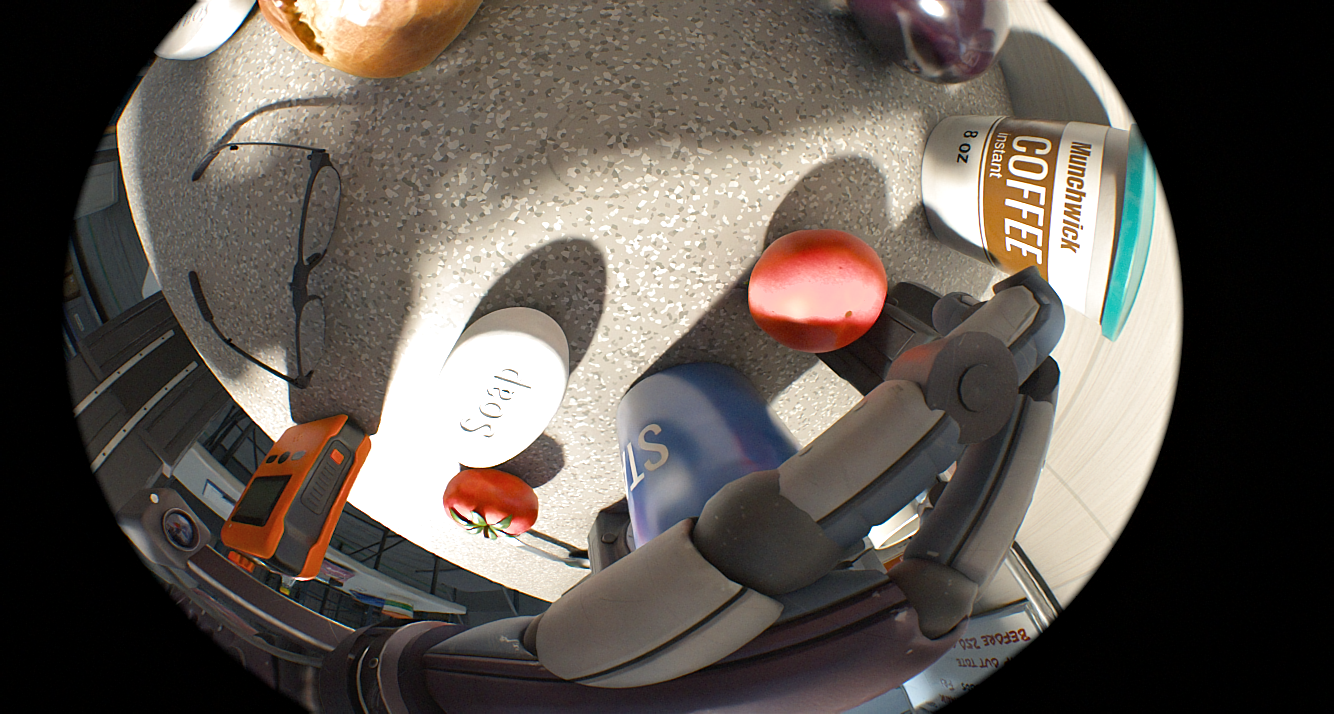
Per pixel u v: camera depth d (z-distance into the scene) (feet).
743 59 0.366
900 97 0.393
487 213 0.438
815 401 0.678
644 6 0.318
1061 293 0.256
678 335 0.558
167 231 0.312
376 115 0.346
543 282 0.492
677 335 0.557
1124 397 0.242
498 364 0.441
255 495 0.330
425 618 7.183
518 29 0.320
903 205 0.491
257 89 0.262
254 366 0.489
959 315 0.177
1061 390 0.512
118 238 1.794
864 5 0.232
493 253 0.464
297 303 0.379
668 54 0.359
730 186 0.456
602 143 0.413
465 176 0.410
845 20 0.324
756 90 0.391
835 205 0.482
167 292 0.366
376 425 0.584
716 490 0.330
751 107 0.403
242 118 0.279
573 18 0.320
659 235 0.480
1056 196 0.203
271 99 0.282
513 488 0.589
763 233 0.493
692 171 0.442
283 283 0.429
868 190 0.474
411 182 0.401
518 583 1.040
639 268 0.499
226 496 1.575
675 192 0.453
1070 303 0.246
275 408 0.542
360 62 0.228
